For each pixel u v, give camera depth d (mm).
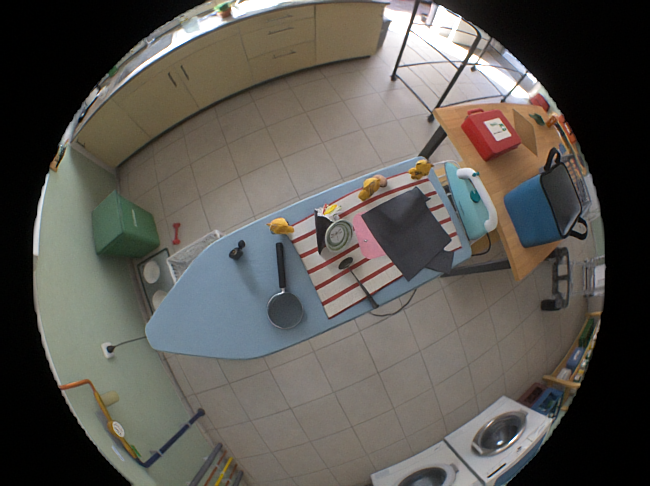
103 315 1135
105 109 967
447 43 1911
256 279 800
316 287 798
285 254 807
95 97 829
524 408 1216
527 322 1656
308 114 1775
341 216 816
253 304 795
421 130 1772
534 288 1678
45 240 658
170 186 1730
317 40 1399
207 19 906
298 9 987
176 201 1720
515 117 878
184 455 1165
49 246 707
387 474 1462
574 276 1688
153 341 781
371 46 1598
